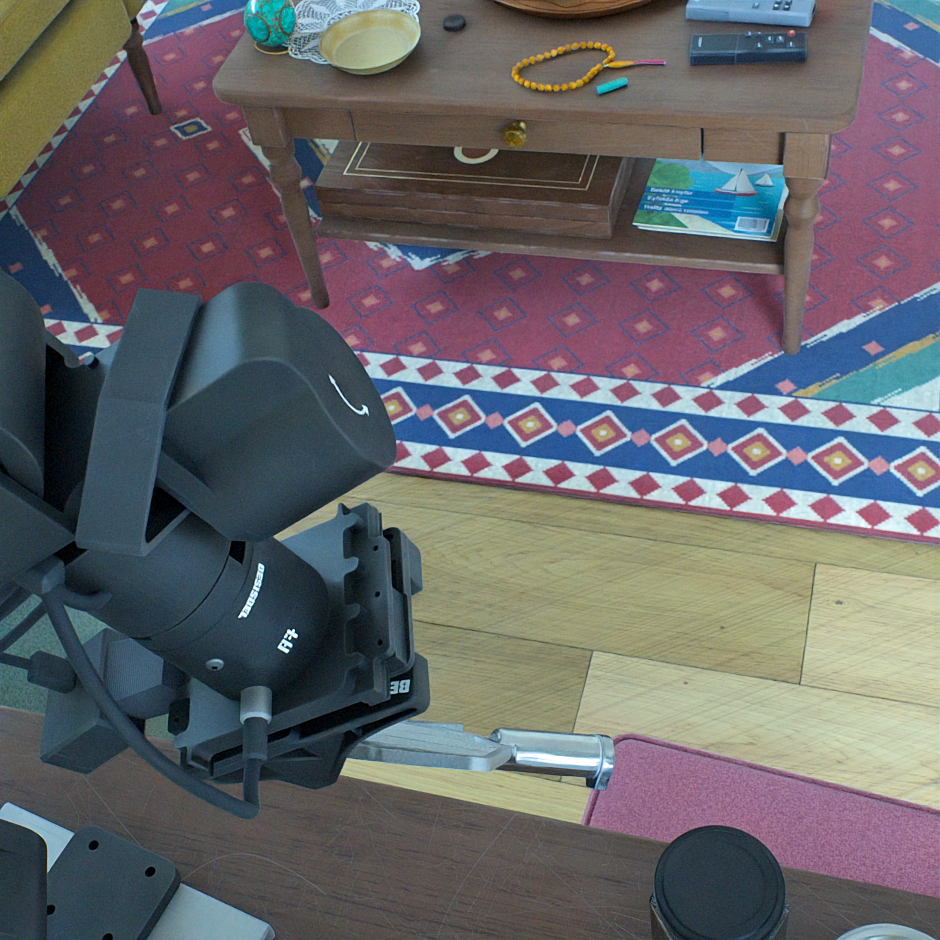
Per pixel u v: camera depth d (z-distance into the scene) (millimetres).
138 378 375
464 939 688
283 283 2255
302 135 1928
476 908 698
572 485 1868
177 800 766
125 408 371
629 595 1740
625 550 1789
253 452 383
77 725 496
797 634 1665
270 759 501
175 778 413
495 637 1725
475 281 2189
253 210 2406
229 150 2545
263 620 444
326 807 750
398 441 1972
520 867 710
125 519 366
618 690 1647
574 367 2024
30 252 2415
